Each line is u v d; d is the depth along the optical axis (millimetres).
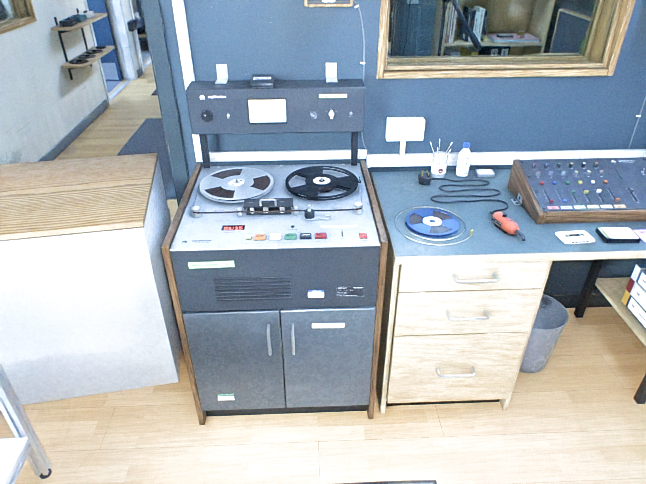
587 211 1657
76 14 4573
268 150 1984
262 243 1503
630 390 2057
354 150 1920
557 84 1889
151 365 2014
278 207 1677
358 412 1967
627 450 1823
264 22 1727
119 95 5606
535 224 1672
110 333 1888
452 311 1656
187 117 1898
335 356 1744
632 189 1717
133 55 6062
